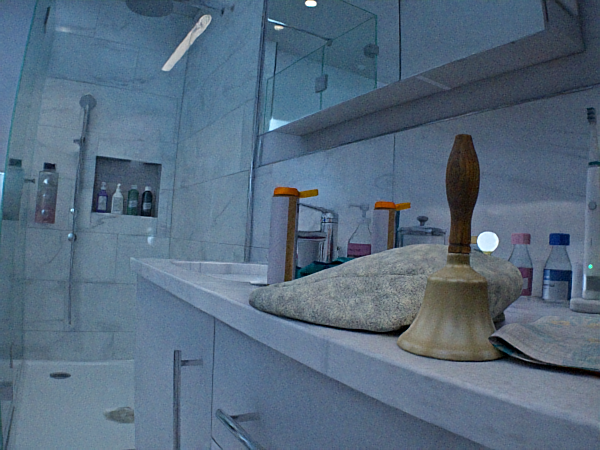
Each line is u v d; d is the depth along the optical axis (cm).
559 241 53.6
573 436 15.5
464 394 20.9
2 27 218.4
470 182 29.1
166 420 77.4
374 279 36.3
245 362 48.5
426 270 37.9
